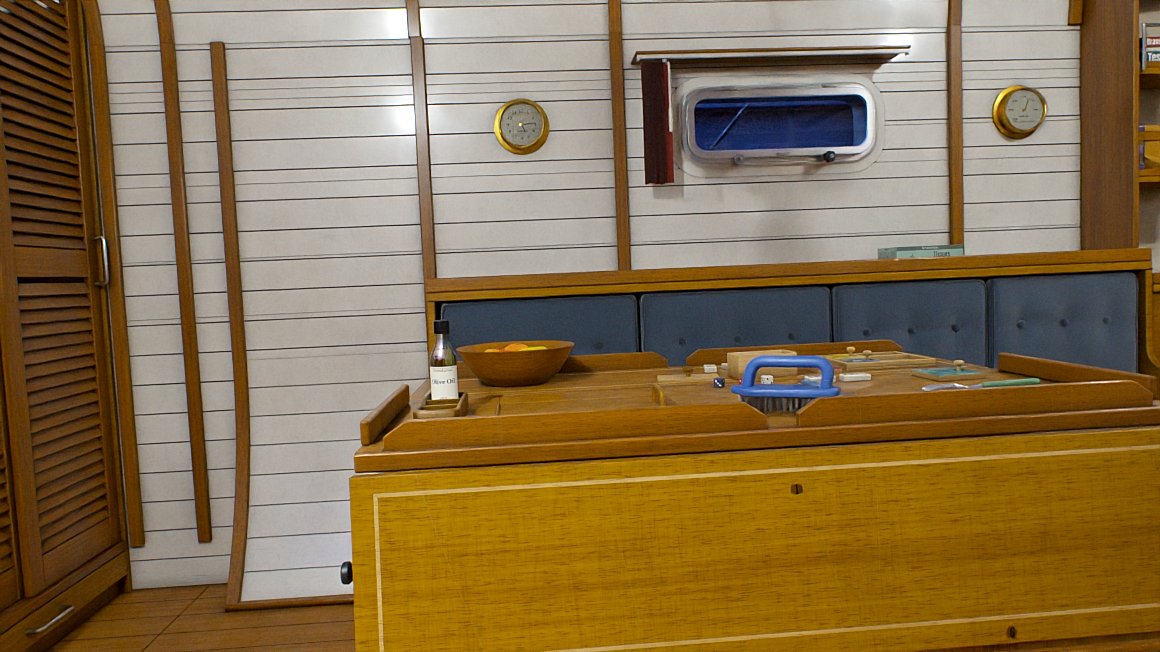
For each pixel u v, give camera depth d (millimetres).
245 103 2361
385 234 2415
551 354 1517
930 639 1008
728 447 1030
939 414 1062
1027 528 1023
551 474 985
